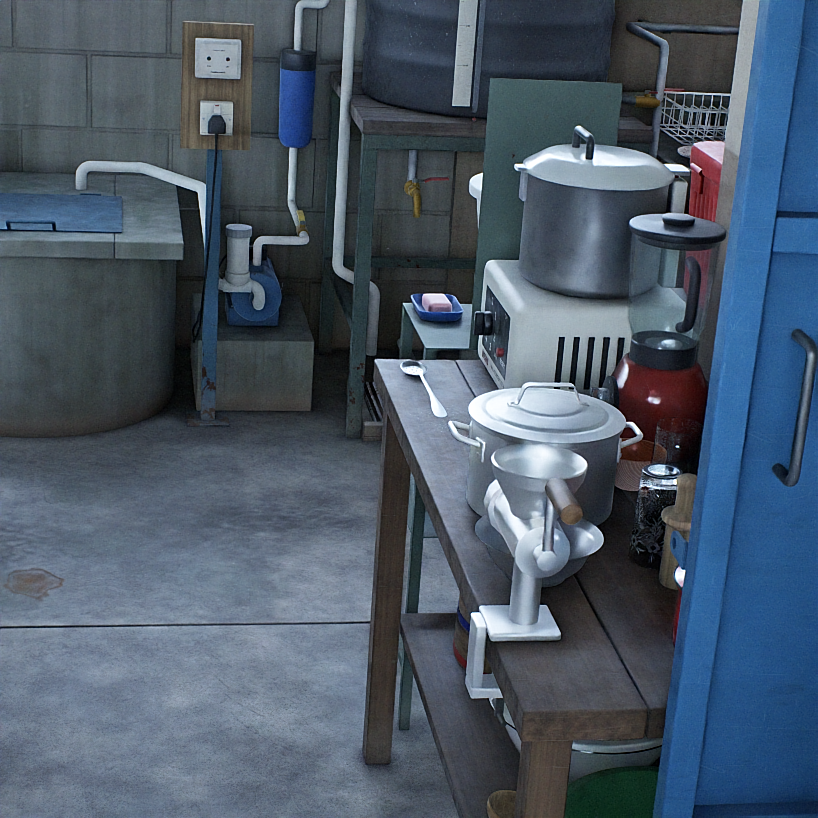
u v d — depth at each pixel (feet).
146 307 15.997
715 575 5.755
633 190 9.086
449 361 10.253
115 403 16.008
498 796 8.620
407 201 18.308
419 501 10.781
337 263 16.596
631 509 8.305
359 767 10.883
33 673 11.733
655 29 17.061
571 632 7.050
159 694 11.577
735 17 18.154
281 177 18.009
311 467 15.538
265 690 11.718
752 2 9.738
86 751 10.854
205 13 17.313
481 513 8.073
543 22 15.310
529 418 7.930
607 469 7.991
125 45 17.302
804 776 6.199
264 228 18.175
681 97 18.036
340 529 14.300
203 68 15.110
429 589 13.345
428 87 15.579
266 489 14.996
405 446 9.085
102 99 17.450
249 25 15.173
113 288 15.610
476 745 9.329
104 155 17.653
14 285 15.251
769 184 5.302
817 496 5.807
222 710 11.433
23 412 15.665
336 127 17.713
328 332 18.470
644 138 15.674
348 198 18.202
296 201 18.122
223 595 13.022
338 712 11.505
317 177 18.085
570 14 15.434
